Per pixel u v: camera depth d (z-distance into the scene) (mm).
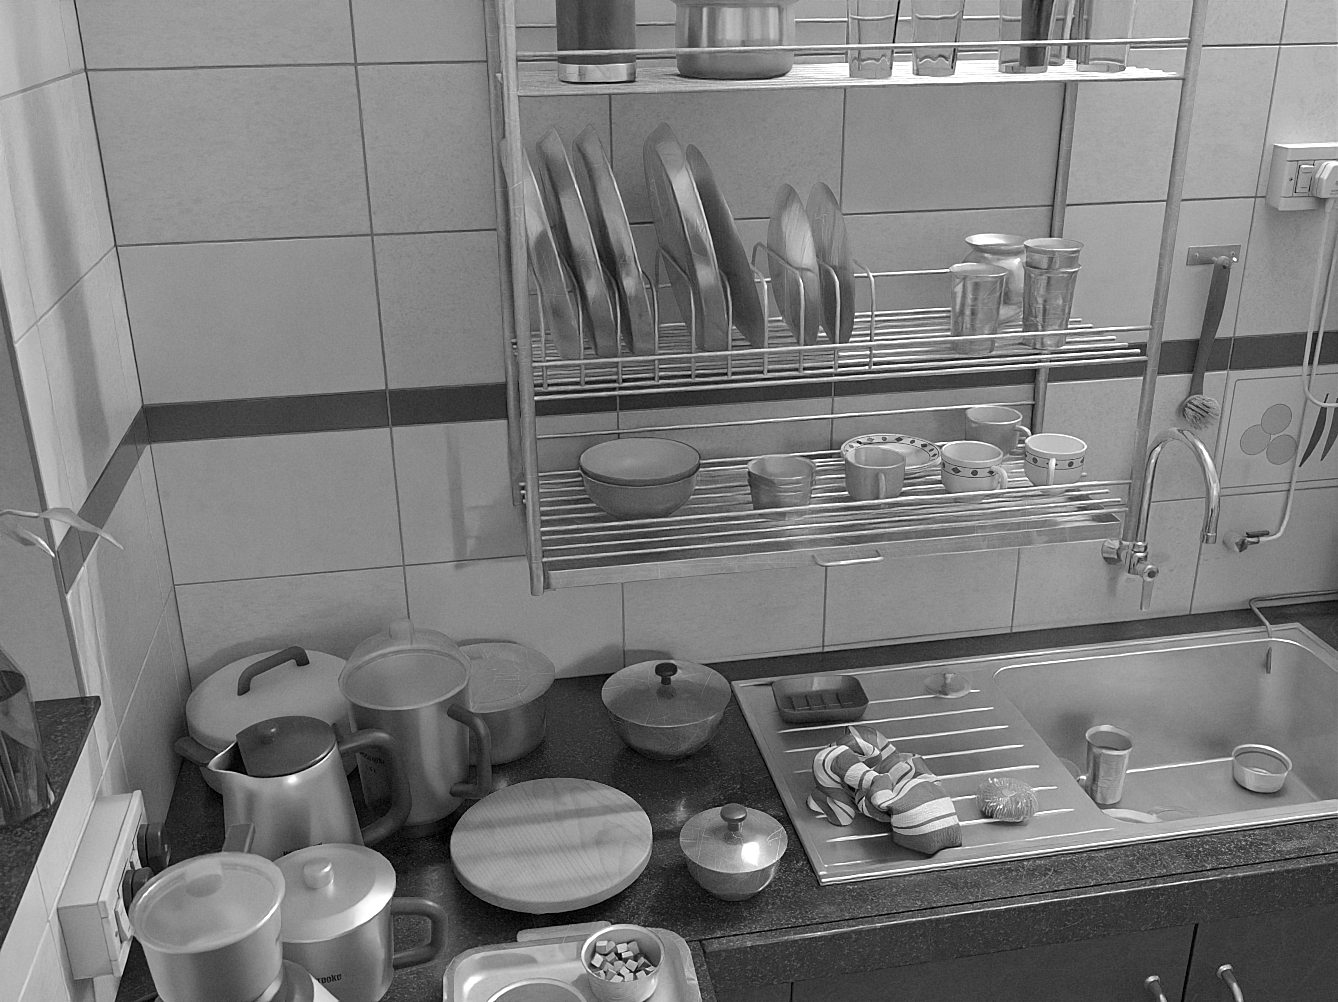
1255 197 1826
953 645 1987
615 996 1290
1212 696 2007
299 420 1690
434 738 1495
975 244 1664
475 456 1753
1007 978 1504
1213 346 1900
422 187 1611
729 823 1444
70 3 1451
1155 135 1763
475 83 1577
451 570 1808
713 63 1426
